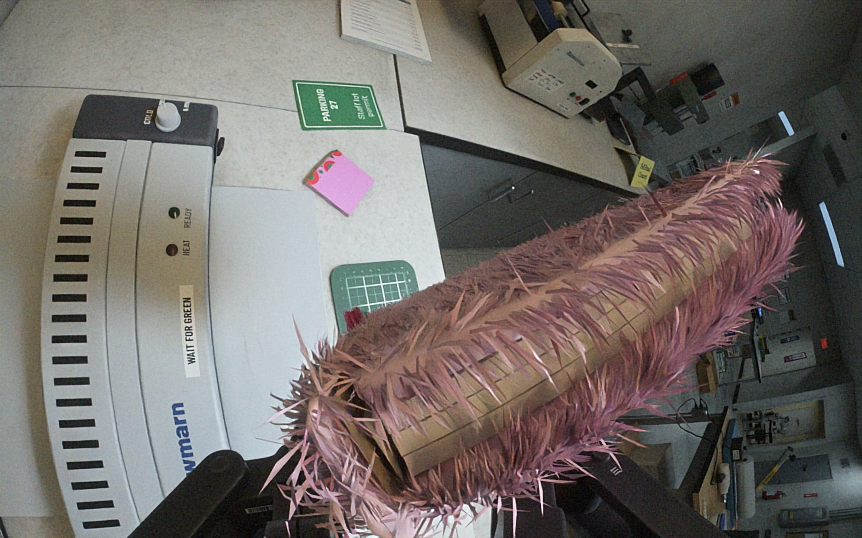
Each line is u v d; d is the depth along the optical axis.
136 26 0.288
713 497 1.098
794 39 1.256
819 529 2.080
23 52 0.162
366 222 0.465
